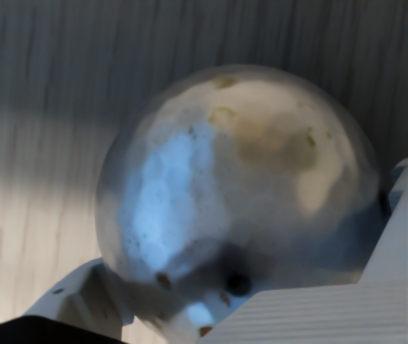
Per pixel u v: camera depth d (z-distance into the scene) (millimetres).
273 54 124
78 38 127
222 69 100
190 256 92
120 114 130
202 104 94
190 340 102
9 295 142
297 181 91
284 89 96
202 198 90
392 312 52
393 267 83
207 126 92
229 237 90
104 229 100
